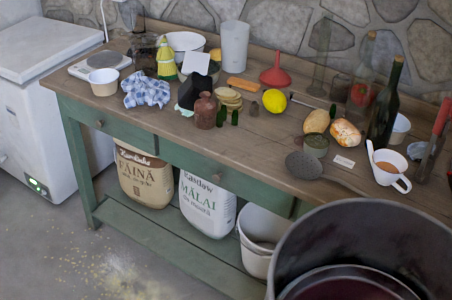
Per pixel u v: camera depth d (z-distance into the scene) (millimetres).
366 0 1221
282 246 673
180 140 1271
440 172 1081
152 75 1571
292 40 1493
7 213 2319
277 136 1246
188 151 1314
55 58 1867
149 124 1330
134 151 1859
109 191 2196
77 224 2227
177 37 1674
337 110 1336
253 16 1546
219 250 1866
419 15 1125
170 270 1973
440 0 1043
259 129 1277
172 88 1489
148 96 1421
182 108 1321
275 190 1161
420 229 711
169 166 1914
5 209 2343
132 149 1865
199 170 1332
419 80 1247
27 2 2293
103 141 2387
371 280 821
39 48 1941
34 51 1920
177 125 1317
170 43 1678
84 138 2250
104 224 2216
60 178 2222
